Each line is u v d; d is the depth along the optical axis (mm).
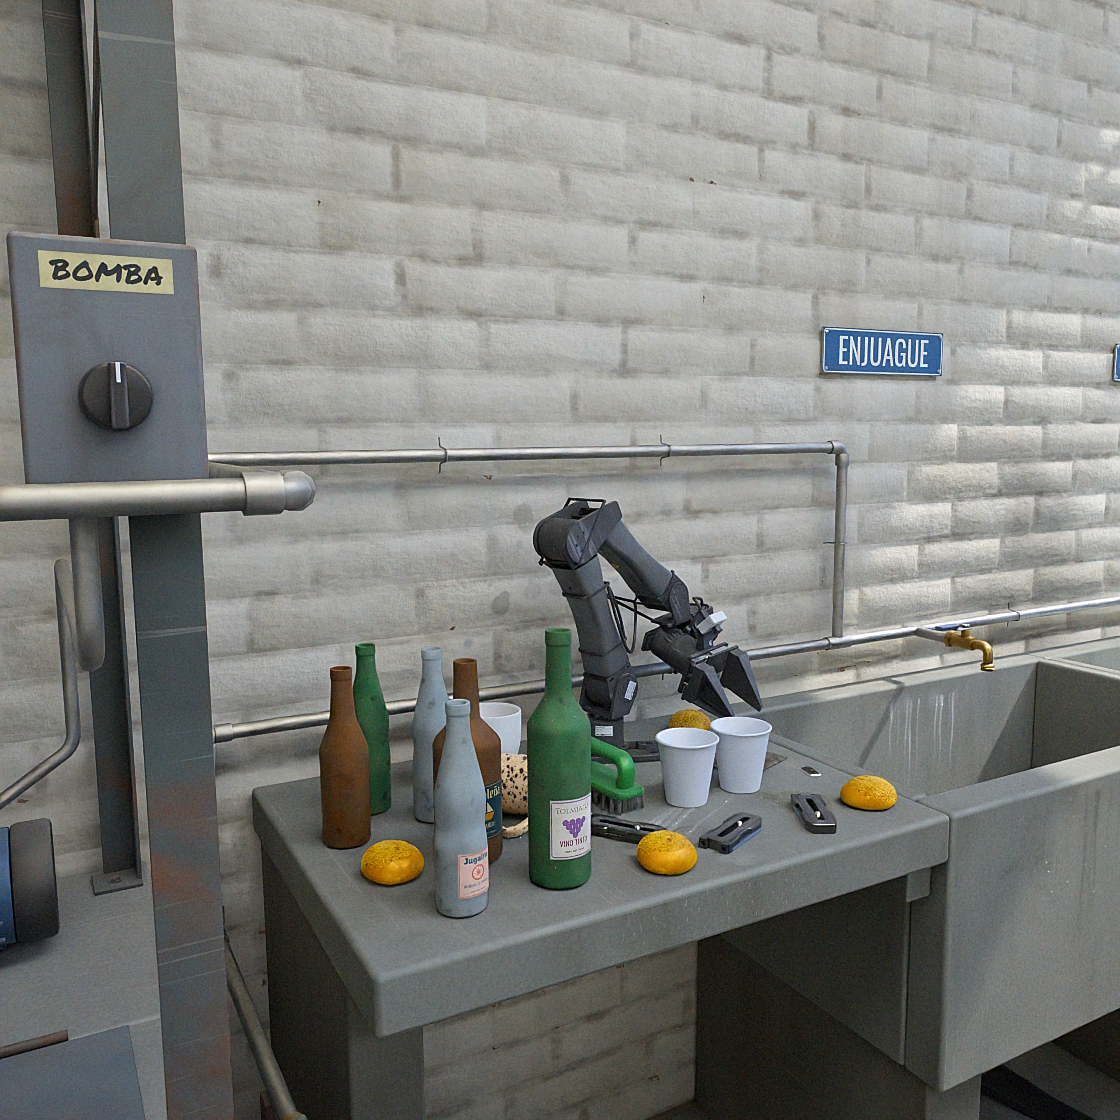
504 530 1641
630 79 1660
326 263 1450
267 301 1420
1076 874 1503
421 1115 1157
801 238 1879
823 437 1954
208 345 1383
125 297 571
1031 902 1456
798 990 1658
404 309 1520
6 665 1310
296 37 1395
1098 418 2381
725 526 1861
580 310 1661
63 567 1038
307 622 1494
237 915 1490
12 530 1291
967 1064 1424
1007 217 2141
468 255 1560
